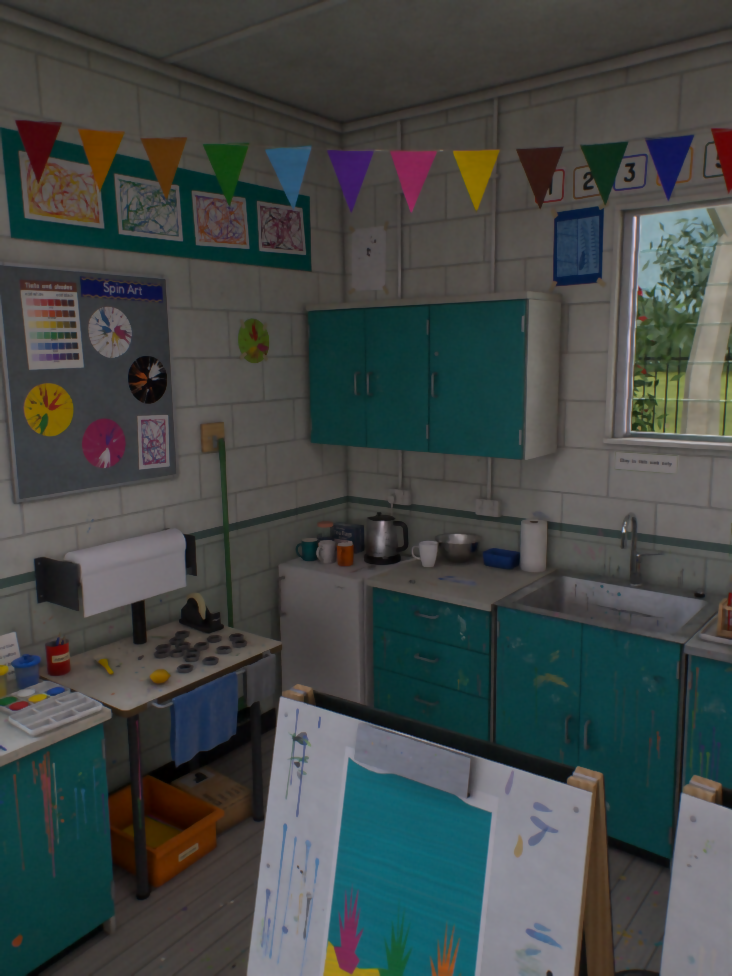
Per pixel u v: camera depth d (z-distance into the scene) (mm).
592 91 3141
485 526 3713
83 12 2597
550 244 3329
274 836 1491
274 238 3595
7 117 2604
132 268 3024
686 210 3050
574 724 2912
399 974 1324
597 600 3313
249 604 3693
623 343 3246
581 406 3345
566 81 3184
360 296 3965
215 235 3323
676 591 3165
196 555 3408
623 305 3225
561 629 2888
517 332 3106
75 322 2842
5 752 2165
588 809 1173
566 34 2819
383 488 4049
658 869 2829
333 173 3875
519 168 3365
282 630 3773
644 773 2775
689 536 3152
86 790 2396
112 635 3108
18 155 2641
